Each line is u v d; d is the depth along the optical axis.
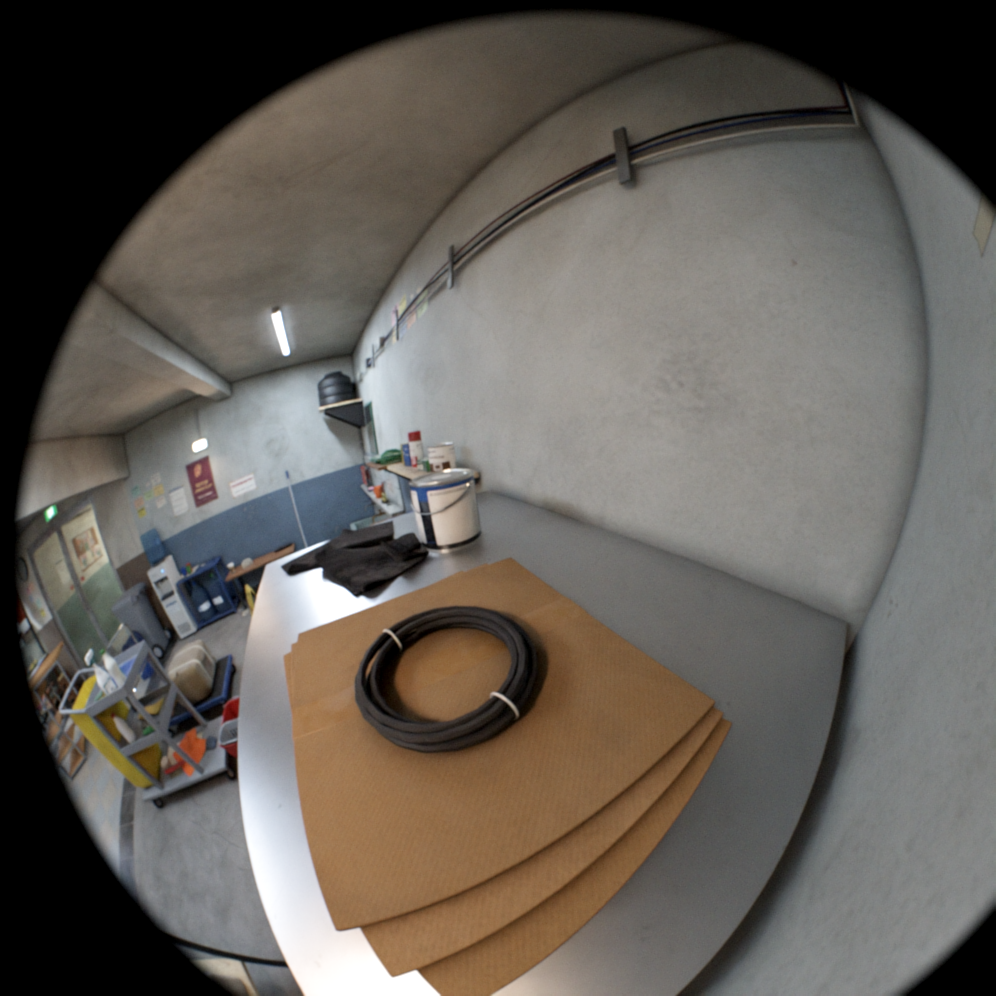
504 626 0.350
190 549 1.830
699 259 0.341
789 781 0.196
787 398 0.362
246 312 0.789
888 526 0.302
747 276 0.306
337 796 0.168
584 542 0.680
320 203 0.356
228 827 0.522
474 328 0.848
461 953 0.081
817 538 0.402
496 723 0.246
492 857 0.149
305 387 2.414
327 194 0.328
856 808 0.117
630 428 0.602
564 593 0.506
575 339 0.603
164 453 1.273
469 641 0.366
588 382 0.630
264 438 2.268
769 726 0.257
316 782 0.173
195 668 1.027
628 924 0.112
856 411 0.288
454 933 0.093
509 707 0.269
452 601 0.443
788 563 0.455
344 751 0.211
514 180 0.452
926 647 0.136
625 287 0.463
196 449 1.592
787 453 0.397
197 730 0.834
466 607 0.389
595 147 0.278
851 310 0.221
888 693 0.176
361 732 0.235
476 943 0.091
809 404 0.340
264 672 0.304
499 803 0.191
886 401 0.245
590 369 0.611
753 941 0.078
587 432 0.688
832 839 0.116
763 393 0.387
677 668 0.351
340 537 0.717
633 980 0.066
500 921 0.107
